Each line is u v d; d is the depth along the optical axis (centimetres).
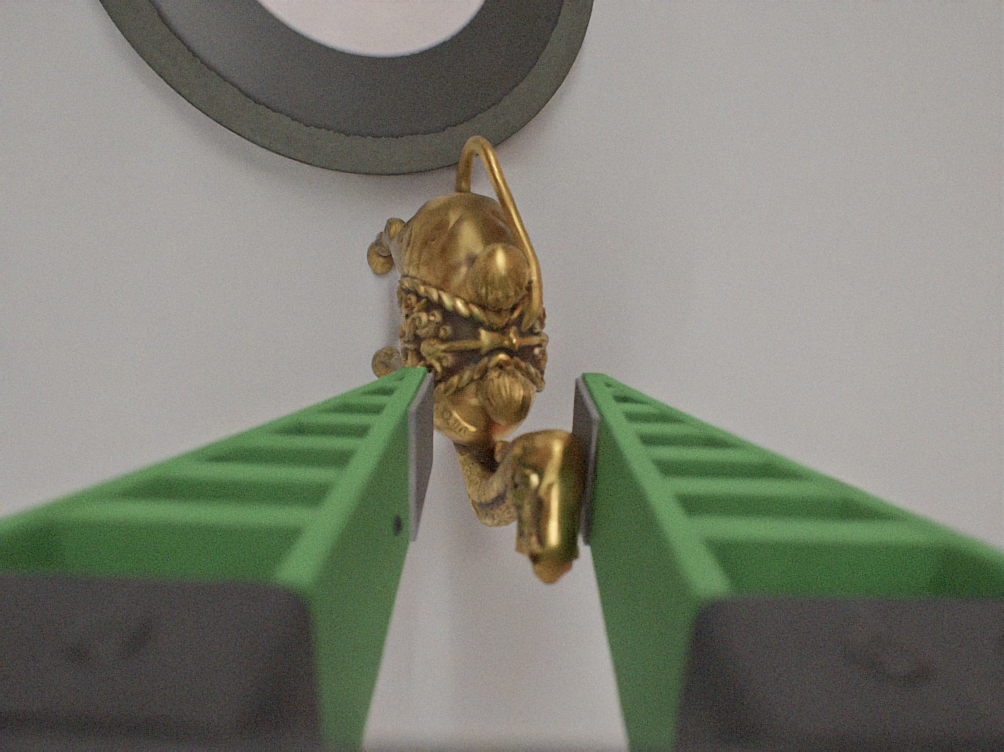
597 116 18.4
